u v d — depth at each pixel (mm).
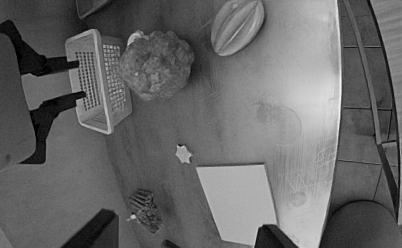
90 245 53
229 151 443
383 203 919
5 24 123
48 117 162
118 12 506
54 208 590
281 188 398
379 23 328
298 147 356
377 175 915
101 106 641
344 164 1016
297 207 389
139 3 458
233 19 287
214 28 332
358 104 898
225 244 546
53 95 586
